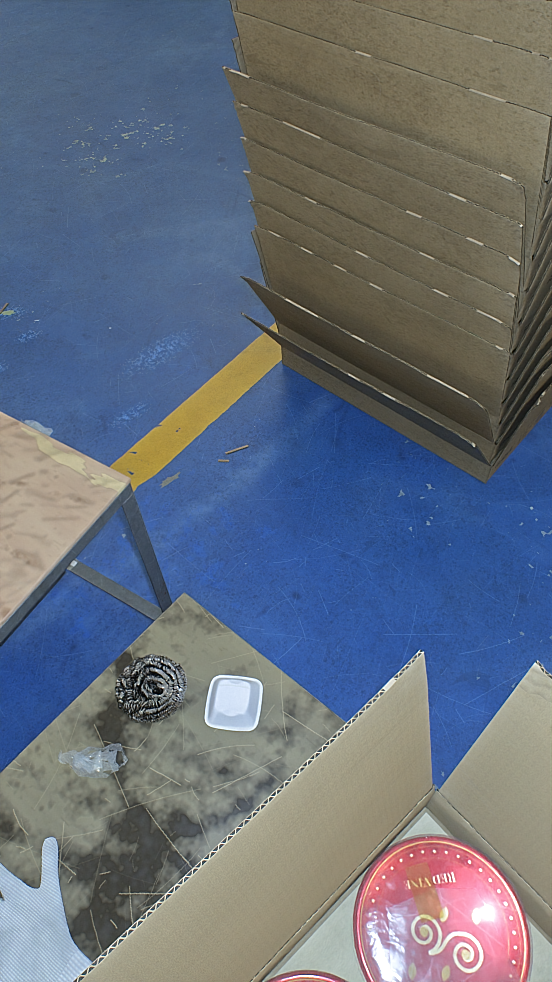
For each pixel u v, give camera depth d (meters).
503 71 1.065
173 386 2.131
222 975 0.606
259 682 0.911
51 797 0.839
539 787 0.625
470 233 1.285
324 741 0.866
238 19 1.395
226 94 3.196
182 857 0.796
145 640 0.952
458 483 1.884
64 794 0.840
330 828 0.610
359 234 1.496
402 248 1.428
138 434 2.024
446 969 0.671
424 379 1.594
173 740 0.873
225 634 0.953
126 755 0.864
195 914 0.512
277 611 1.683
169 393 2.115
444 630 1.639
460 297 1.422
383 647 1.620
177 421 2.048
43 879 0.779
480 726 1.508
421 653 0.567
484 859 0.722
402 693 0.573
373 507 1.848
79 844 0.808
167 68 3.368
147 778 0.848
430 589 1.703
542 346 1.460
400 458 1.940
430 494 1.866
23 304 2.381
